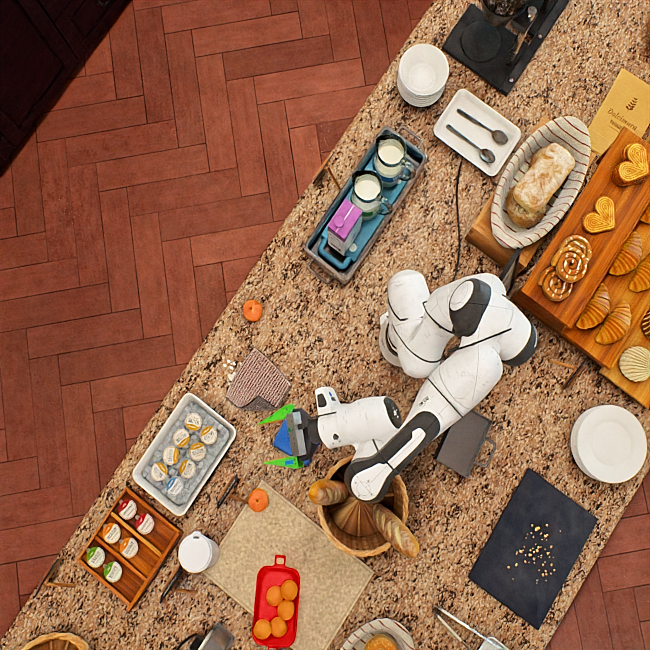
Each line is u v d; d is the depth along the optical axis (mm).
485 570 2132
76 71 3341
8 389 3145
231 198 3254
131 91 3326
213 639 2012
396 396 2213
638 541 3041
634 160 2055
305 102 3313
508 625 2120
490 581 2128
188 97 3320
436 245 2276
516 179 2158
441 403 1562
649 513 3056
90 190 3263
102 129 3302
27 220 3246
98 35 3227
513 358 1599
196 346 3164
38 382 3148
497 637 2116
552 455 2186
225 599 2136
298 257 2274
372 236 2206
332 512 2159
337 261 2241
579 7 2381
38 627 2129
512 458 2185
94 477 3091
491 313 1547
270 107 3311
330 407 1701
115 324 3180
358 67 3334
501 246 2141
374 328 2241
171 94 3323
